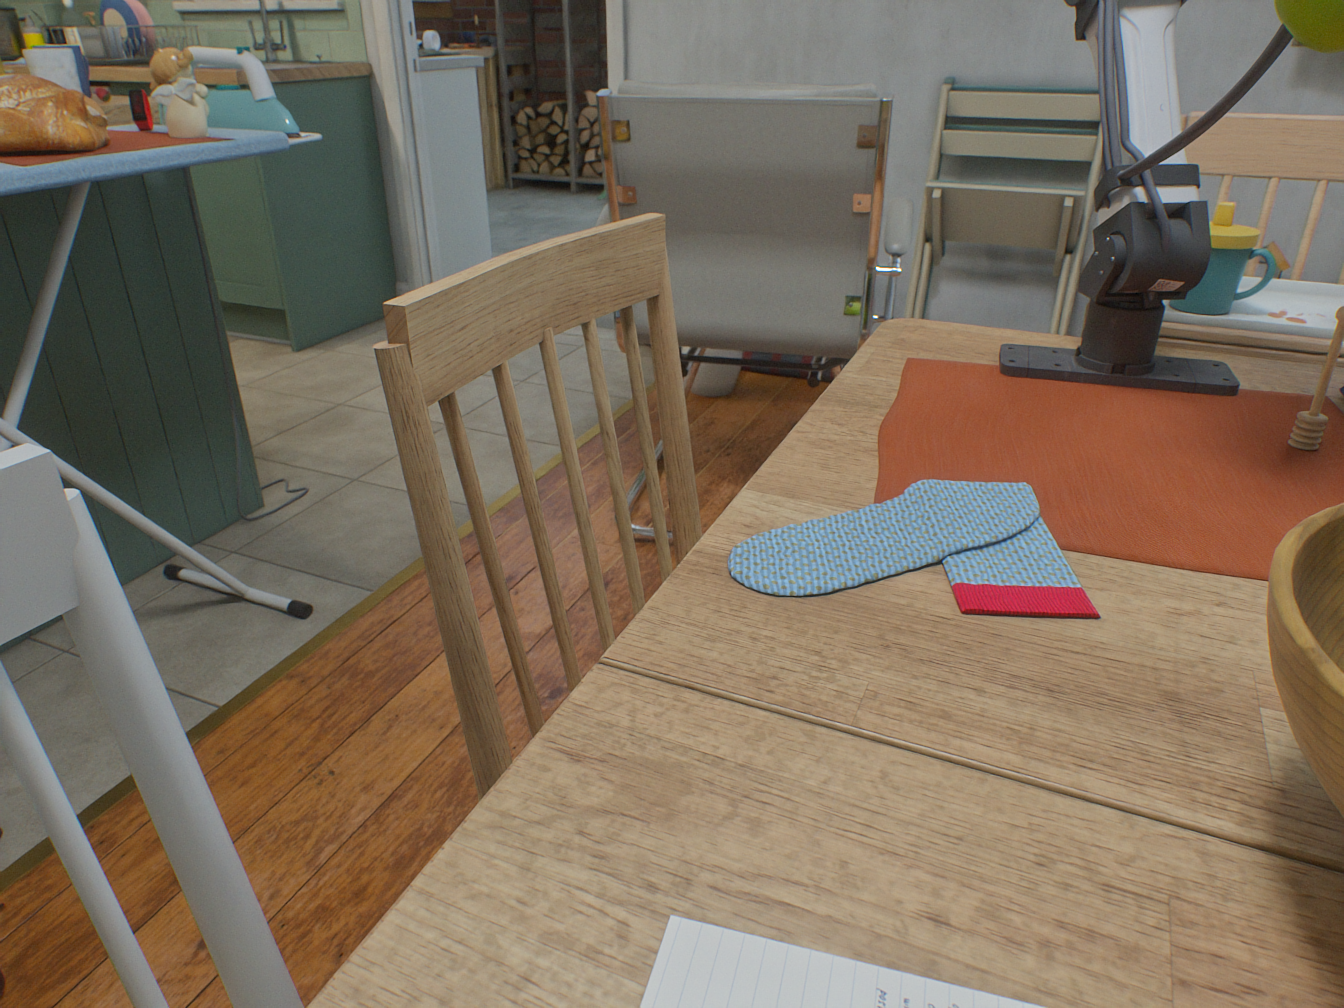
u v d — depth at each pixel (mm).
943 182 2519
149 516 1975
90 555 440
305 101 3139
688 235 1865
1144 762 420
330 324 3436
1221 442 734
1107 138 787
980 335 986
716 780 411
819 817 392
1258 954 334
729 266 1881
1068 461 704
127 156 1330
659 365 969
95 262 1764
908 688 467
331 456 2524
